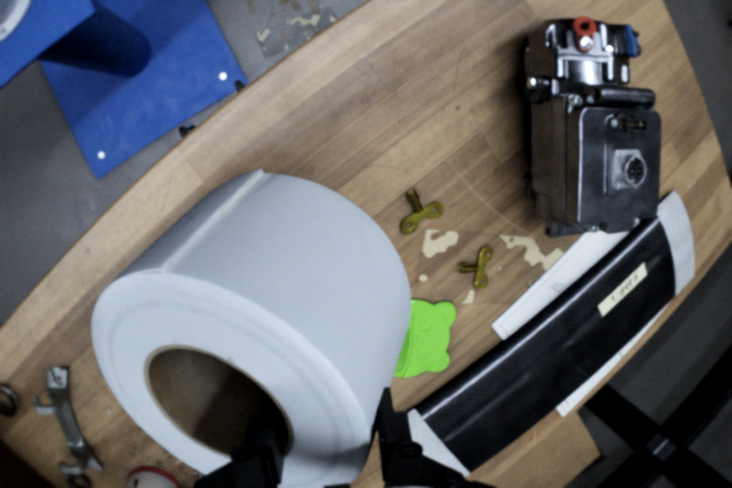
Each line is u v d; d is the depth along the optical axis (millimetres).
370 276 247
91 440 486
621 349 656
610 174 418
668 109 586
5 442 453
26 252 1201
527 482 1075
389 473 182
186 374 263
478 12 488
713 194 650
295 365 195
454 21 485
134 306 203
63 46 579
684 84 586
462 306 567
